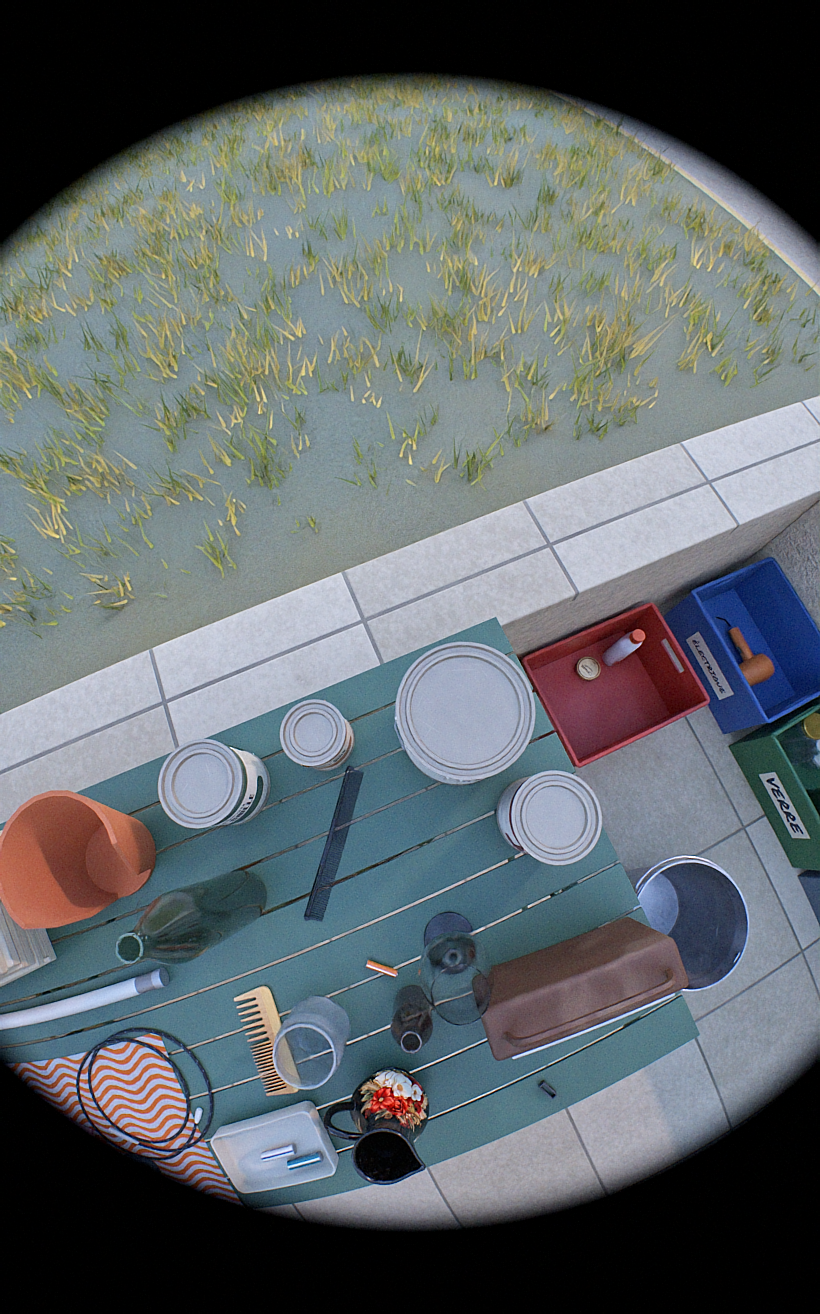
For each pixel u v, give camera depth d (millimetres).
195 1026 632
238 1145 578
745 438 1061
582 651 1520
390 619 946
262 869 696
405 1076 576
